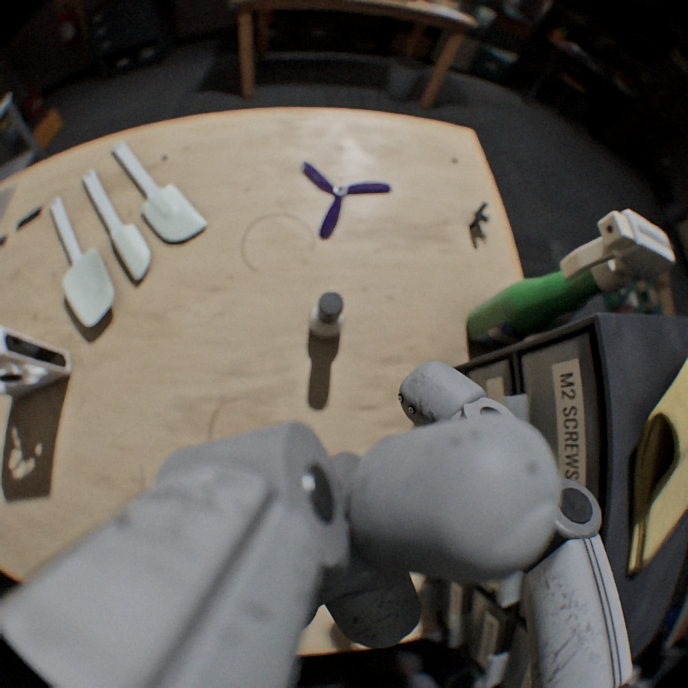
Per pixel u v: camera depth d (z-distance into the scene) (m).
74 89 1.321
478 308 0.307
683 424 0.077
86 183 0.292
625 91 1.316
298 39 1.545
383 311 0.321
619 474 0.095
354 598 0.057
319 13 1.506
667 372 0.114
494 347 0.312
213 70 1.480
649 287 1.346
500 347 0.310
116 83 1.372
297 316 0.306
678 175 1.857
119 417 0.253
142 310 0.281
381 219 0.346
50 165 0.295
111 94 1.338
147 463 0.249
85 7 0.627
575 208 1.650
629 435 0.100
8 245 0.256
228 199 0.323
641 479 0.092
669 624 0.910
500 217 0.380
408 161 0.376
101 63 1.156
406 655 0.907
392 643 0.056
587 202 1.707
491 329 0.283
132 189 0.308
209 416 0.271
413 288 0.332
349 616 0.057
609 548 0.087
